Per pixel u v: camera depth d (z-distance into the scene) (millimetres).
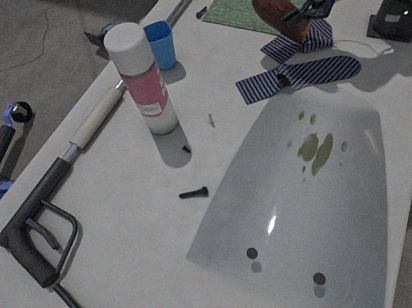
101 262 510
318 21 721
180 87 681
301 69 658
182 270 487
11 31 2114
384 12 637
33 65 1903
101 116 640
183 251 502
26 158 1549
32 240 546
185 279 480
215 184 554
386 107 587
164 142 614
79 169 608
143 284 484
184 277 482
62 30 2043
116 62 440
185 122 631
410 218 1167
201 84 677
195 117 634
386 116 577
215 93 659
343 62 653
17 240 517
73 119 675
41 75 1847
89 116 632
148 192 564
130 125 646
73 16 2106
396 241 467
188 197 548
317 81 637
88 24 2038
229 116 624
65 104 1701
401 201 496
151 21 810
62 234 544
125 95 690
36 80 1831
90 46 1921
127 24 439
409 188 505
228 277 473
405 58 640
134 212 547
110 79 722
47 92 1767
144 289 480
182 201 546
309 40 688
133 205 554
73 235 519
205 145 598
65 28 2050
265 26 738
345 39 689
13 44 2038
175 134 620
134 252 512
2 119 1707
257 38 726
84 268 509
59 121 1644
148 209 547
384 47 662
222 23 763
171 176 574
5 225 568
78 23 2059
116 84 711
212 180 559
